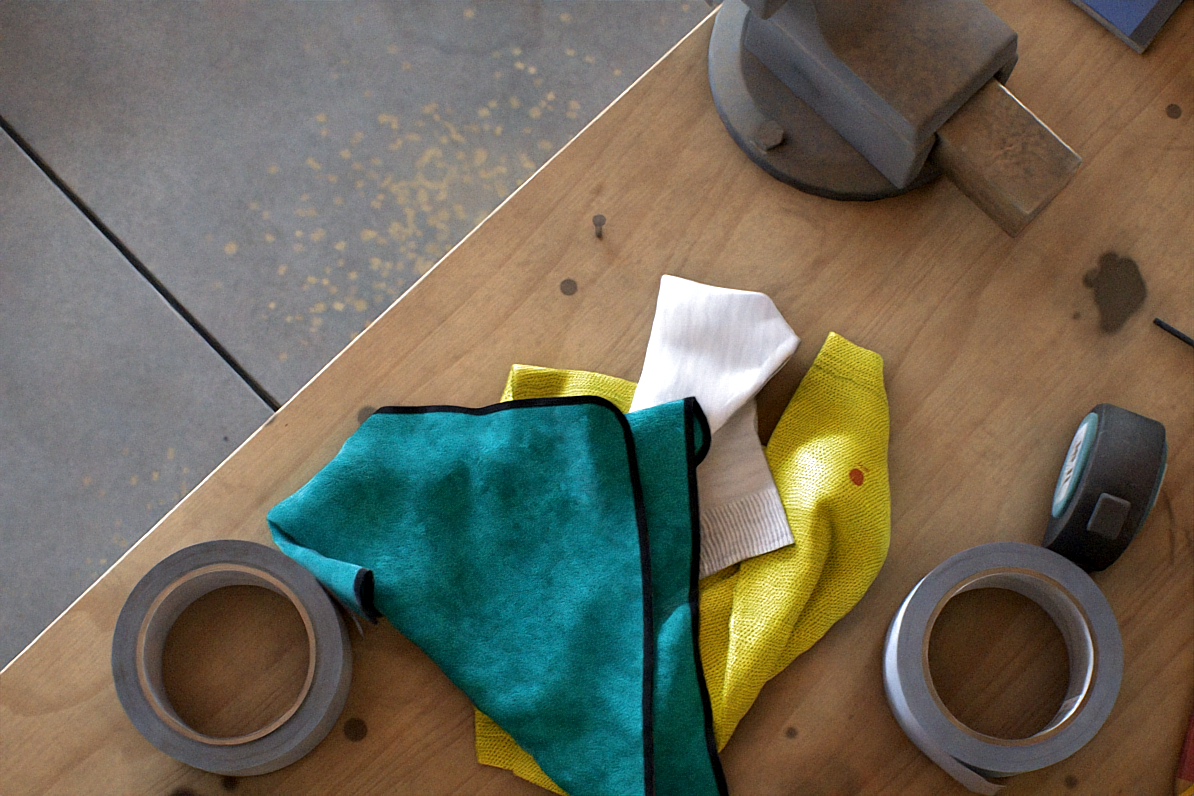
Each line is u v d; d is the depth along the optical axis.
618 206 1.058
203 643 1.001
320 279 1.987
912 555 1.016
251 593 1.008
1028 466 1.027
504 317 1.043
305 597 0.962
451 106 2.031
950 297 1.048
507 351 1.039
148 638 0.964
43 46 2.044
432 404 1.032
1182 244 1.057
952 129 0.997
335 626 0.958
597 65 2.044
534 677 0.983
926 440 1.030
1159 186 1.064
